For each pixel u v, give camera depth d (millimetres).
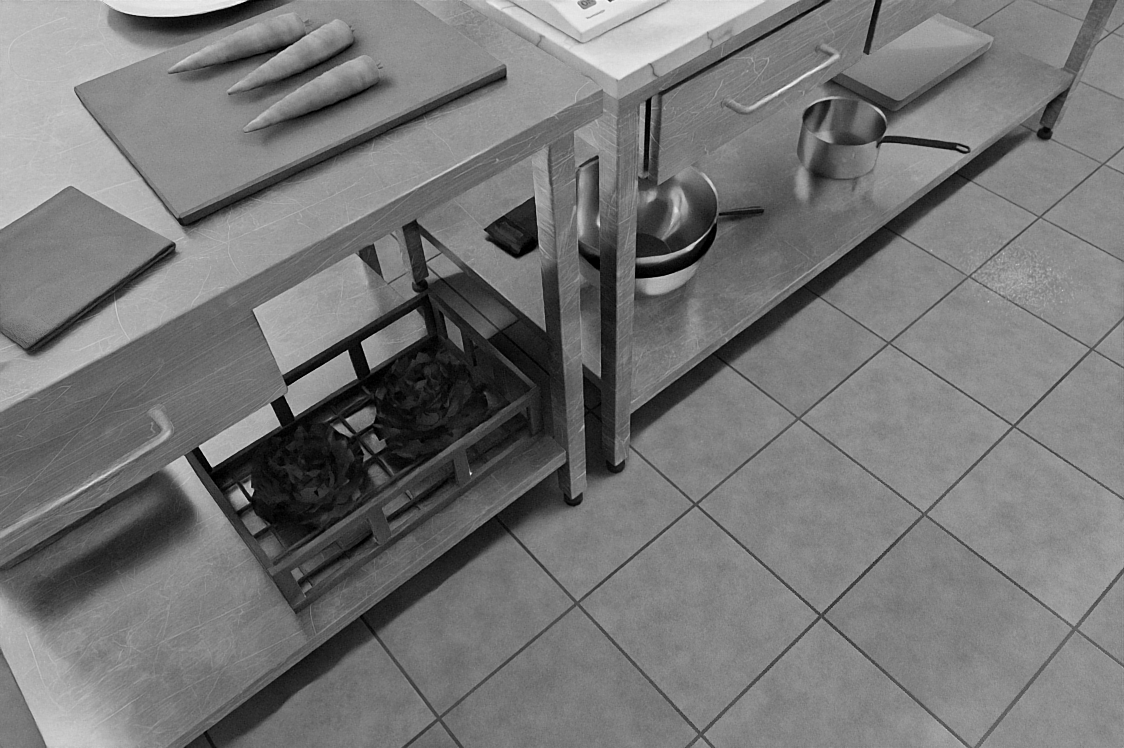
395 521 1461
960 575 1582
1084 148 2330
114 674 1313
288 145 933
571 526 1671
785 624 1535
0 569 1416
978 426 1784
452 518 1461
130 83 1018
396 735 1439
